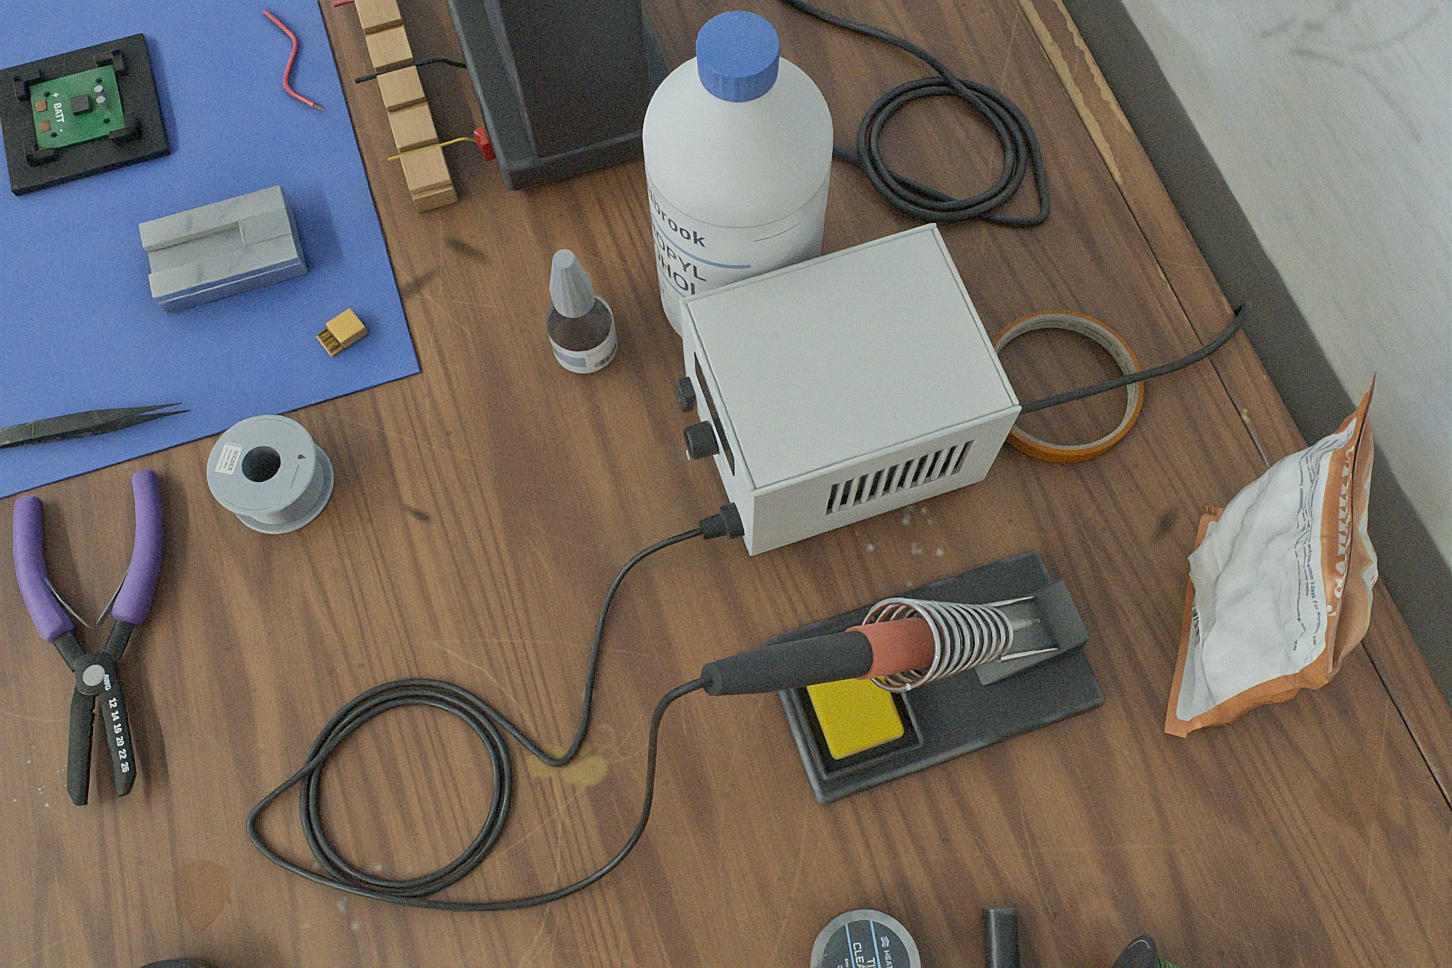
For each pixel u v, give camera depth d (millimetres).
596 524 632
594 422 653
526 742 589
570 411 655
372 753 591
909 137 718
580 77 627
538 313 676
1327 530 475
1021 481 640
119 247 690
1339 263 689
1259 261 762
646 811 546
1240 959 557
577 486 640
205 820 580
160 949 559
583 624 613
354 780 586
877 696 572
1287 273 738
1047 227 696
